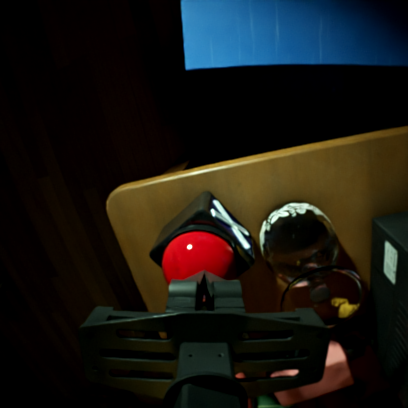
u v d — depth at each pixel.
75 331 1.502
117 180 1.110
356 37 0.296
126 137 1.040
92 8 0.868
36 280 1.379
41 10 0.879
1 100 1.022
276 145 0.999
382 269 0.322
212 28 0.311
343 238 0.355
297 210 0.304
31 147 1.090
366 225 0.345
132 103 0.989
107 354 0.145
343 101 0.903
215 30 0.311
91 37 0.907
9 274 1.391
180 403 0.096
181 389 0.104
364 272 0.372
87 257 1.275
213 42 0.317
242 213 0.355
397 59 0.299
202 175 0.342
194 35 0.316
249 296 0.405
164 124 1.008
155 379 0.144
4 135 1.081
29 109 1.028
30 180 1.150
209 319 0.138
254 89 0.922
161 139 1.031
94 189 1.135
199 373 0.105
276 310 0.411
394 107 0.899
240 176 0.338
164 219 0.369
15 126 1.061
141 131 1.026
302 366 0.144
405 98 0.882
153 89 0.964
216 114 0.978
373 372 0.454
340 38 0.299
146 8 0.858
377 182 0.323
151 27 0.882
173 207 0.361
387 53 0.299
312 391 0.364
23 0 0.868
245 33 0.309
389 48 0.296
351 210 0.340
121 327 0.138
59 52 0.935
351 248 0.360
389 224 0.309
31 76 0.976
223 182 0.342
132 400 0.762
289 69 0.884
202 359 0.126
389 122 0.697
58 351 1.608
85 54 0.933
